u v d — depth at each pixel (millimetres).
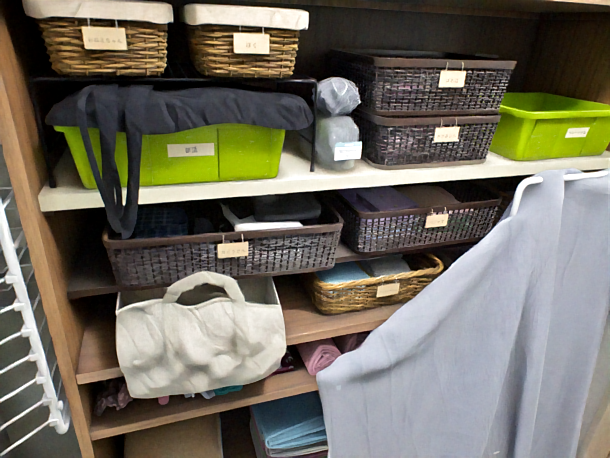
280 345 810
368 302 934
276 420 1112
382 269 999
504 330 867
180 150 667
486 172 876
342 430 846
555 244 842
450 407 943
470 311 879
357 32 1039
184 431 1085
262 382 939
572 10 998
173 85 758
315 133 761
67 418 777
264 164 718
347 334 1003
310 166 785
